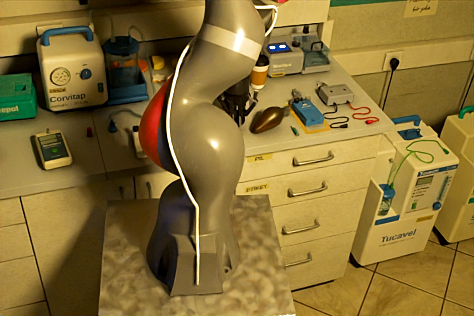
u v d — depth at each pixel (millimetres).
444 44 2466
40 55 1655
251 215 1577
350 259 2573
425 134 2319
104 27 1881
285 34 2202
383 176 2302
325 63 2063
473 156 2427
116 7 1905
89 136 1675
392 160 2237
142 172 1604
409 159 2190
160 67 1996
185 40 2072
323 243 2160
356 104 1902
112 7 1903
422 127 2356
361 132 1802
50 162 1535
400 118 2305
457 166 2219
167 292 1358
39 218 1621
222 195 1220
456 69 2661
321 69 2036
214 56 1139
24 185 1500
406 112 2730
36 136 1616
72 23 1835
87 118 1748
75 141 1657
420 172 2162
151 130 1187
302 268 2217
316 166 1876
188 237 1294
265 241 1505
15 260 1691
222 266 1371
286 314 1330
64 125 1713
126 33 1921
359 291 2435
